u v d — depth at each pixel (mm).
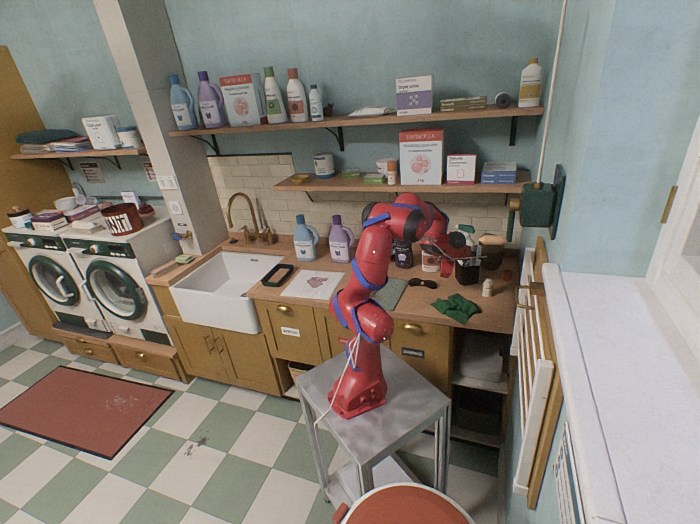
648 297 706
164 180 2166
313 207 2241
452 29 1564
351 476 1632
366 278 1087
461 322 1510
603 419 488
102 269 2259
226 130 1916
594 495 406
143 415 2382
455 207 1925
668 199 655
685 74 596
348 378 1247
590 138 683
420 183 1699
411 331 1613
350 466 1674
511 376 1595
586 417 492
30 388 2726
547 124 862
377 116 1673
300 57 1846
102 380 2721
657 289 706
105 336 2712
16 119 2592
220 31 1929
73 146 2321
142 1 1847
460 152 1792
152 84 1938
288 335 1978
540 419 766
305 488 1855
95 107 2490
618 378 544
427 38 1613
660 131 642
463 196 1882
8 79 2532
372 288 1098
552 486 728
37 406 2554
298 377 1412
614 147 677
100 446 2203
